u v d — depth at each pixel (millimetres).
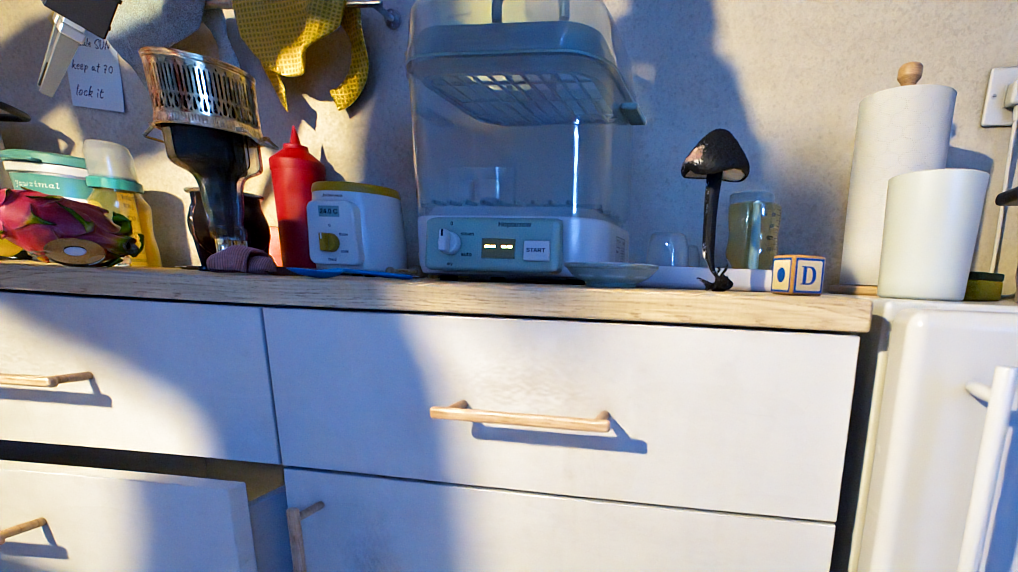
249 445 510
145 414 522
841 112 776
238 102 631
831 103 776
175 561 484
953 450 362
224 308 481
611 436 445
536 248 569
